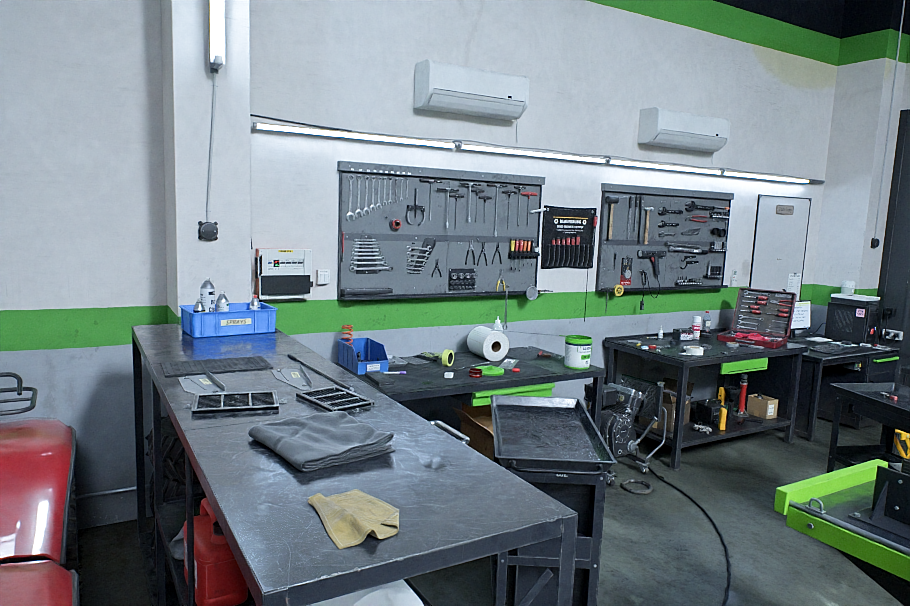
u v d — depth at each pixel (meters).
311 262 3.993
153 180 3.567
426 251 4.446
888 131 6.290
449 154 4.461
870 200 6.324
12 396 3.374
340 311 4.219
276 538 1.165
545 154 4.790
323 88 3.966
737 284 6.202
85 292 3.477
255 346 2.786
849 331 6.284
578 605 2.622
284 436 1.600
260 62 3.762
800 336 6.527
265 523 1.219
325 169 4.041
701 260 5.866
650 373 5.765
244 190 3.411
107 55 3.379
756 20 5.830
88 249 3.456
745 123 5.945
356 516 1.208
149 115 3.514
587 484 2.461
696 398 6.129
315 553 1.119
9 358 3.345
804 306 6.342
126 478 3.707
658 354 4.887
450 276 4.568
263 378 2.264
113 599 2.991
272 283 3.876
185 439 1.664
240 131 3.361
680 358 4.744
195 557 1.832
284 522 1.226
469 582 3.242
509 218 4.756
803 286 6.744
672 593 3.213
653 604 3.114
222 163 3.339
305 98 3.920
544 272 5.015
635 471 4.776
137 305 3.612
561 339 5.193
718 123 5.466
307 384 2.196
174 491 2.766
